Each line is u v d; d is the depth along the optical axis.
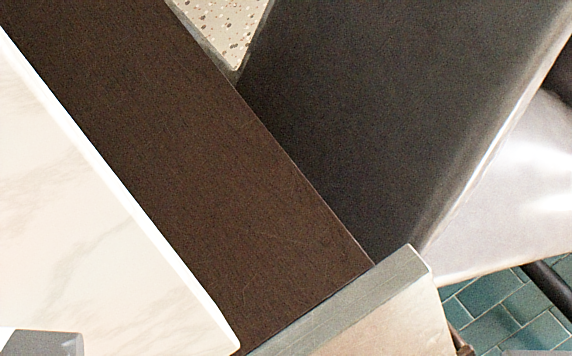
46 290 0.533
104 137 1.155
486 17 1.198
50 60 1.260
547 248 1.544
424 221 1.299
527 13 1.149
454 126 1.246
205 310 0.630
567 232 1.560
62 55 1.258
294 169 1.039
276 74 1.544
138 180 1.102
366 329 0.941
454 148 1.248
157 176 1.096
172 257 0.579
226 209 1.040
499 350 3.071
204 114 1.124
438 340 1.050
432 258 1.407
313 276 0.961
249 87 1.607
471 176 1.249
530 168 1.514
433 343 1.049
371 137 1.368
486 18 1.198
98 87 1.204
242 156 1.072
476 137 1.222
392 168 1.338
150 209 1.073
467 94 1.227
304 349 0.921
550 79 1.712
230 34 2.036
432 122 1.276
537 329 3.067
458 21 1.234
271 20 1.555
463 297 3.206
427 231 1.303
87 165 0.482
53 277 0.529
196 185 1.071
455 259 1.430
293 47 1.507
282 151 1.058
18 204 0.476
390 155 1.340
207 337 0.655
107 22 1.265
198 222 1.043
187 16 1.941
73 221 0.505
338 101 1.422
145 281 0.574
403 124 1.318
